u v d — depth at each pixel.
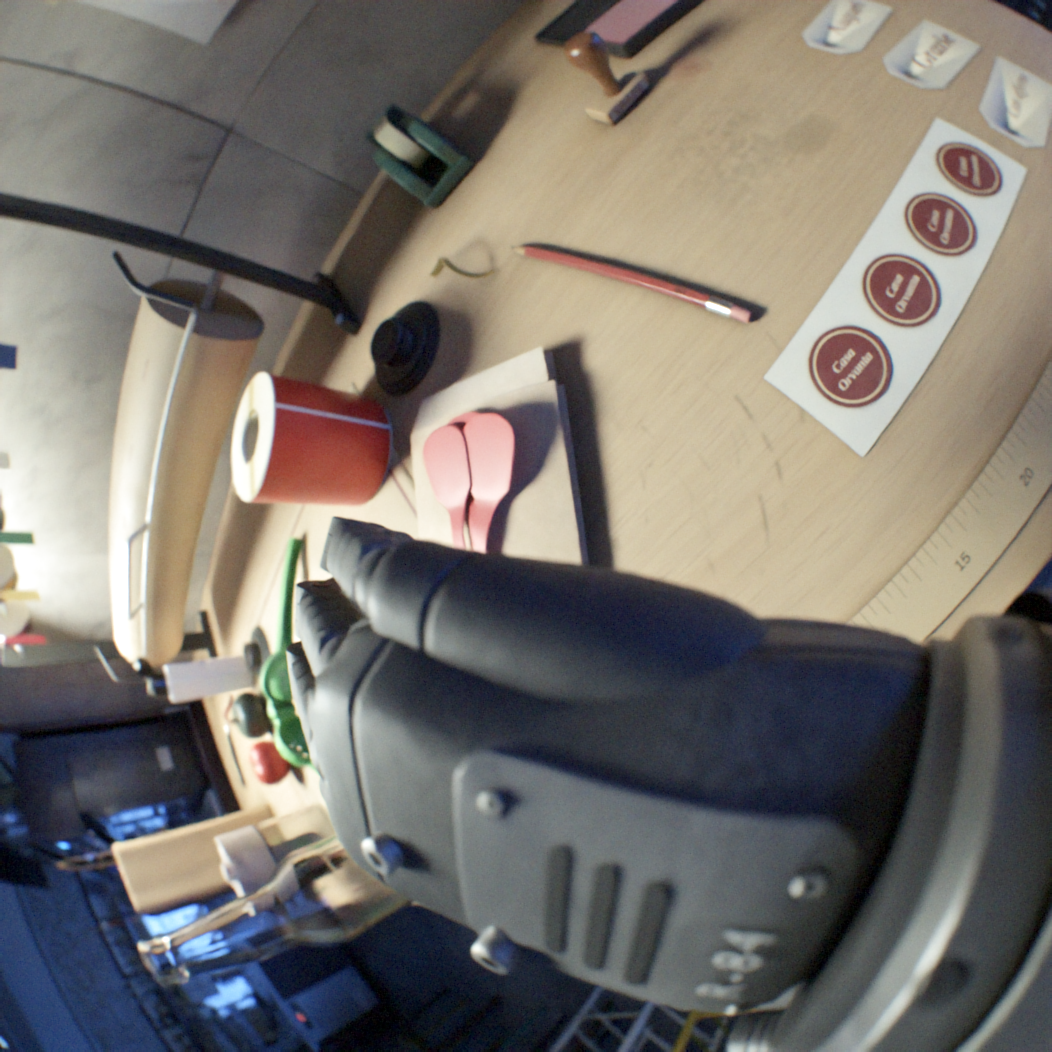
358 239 0.412
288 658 0.092
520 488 0.239
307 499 0.304
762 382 0.182
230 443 0.565
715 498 0.194
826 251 0.160
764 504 0.180
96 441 0.399
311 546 0.414
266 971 1.613
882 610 0.143
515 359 0.248
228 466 0.590
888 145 0.131
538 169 0.267
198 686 0.465
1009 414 0.111
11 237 0.170
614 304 0.229
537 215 0.264
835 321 0.159
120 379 0.377
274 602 0.478
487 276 0.288
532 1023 1.179
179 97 0.210
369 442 0.319
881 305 0.145
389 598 0.053
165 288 0.291
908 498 0.141
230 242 0.368
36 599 0.316
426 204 0.320
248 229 0.371
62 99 0.121
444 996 1.469
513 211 0.278
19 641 0.316
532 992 1.204
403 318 0.328
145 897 0.279
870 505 0.151
